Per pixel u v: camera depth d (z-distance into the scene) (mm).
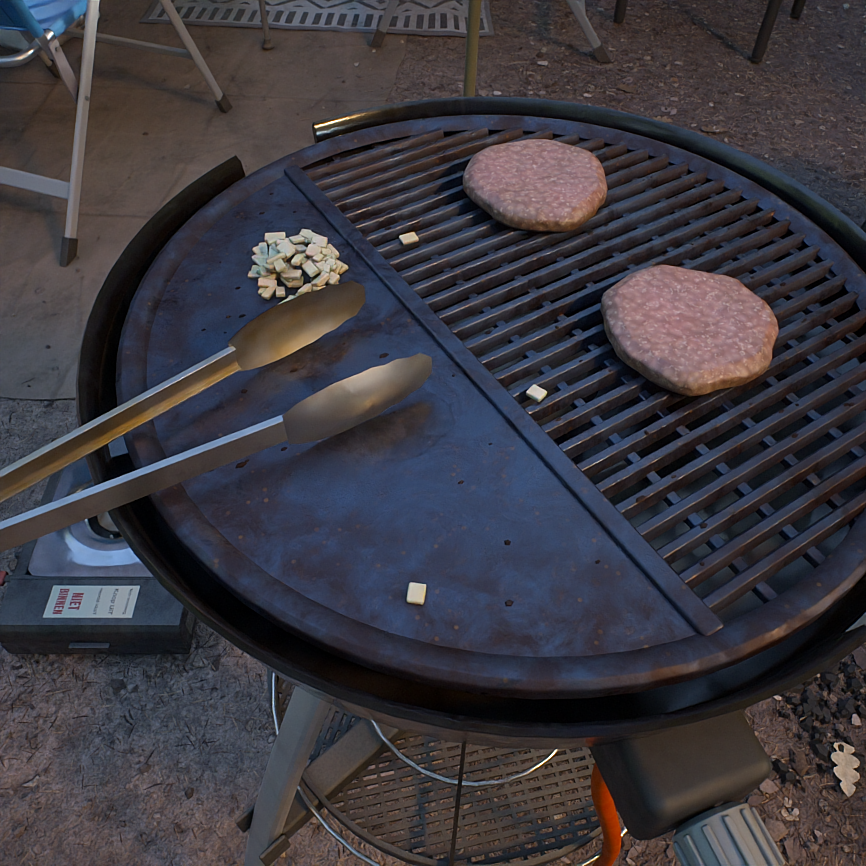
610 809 570
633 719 313
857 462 403
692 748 383
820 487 392
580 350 461
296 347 452
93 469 385
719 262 514
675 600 351
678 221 539
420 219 531
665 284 465
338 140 590
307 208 542
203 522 374
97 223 1874
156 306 474
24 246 1813
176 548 419
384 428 416
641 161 593
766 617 344
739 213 547
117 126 2159
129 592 1157
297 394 431
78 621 1126
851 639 335
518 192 524
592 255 511
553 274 501
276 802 680
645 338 435
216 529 374
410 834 745
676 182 564
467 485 393
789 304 481
